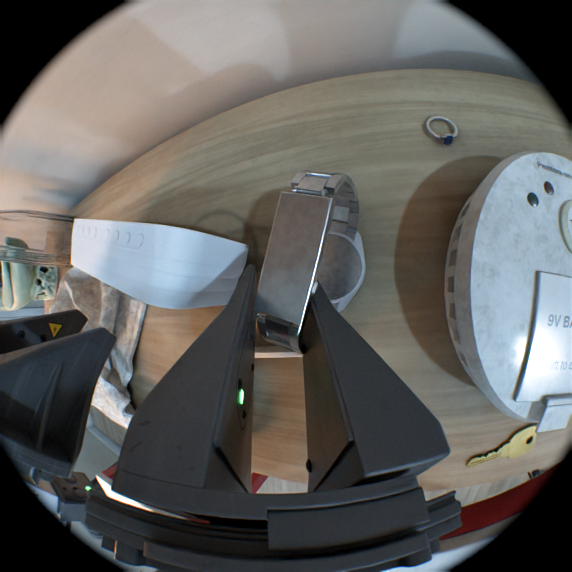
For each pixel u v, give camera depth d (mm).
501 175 69
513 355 68
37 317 103
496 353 72
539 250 63
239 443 61
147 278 100
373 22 89
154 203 197
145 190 204
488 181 74
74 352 90
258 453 157
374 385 51
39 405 66
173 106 171
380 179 127
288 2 78
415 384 119
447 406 111
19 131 103
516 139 89
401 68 131
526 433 83
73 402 85
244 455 69
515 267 69
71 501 70
